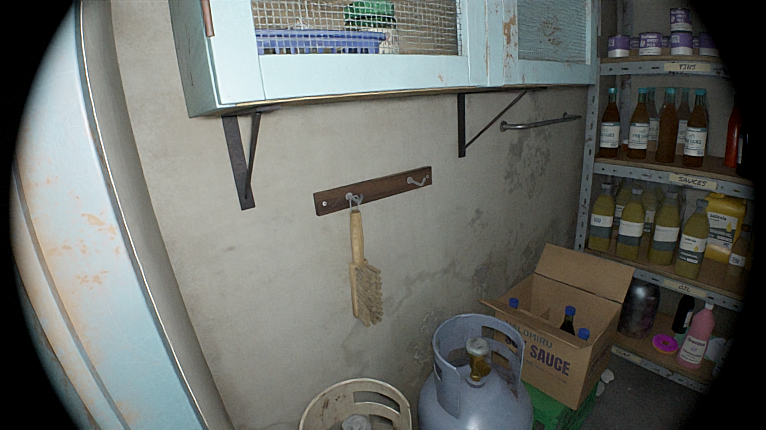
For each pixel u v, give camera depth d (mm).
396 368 873
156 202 468
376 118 666
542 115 1029
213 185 513
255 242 574
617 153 1223
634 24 1211
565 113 1105
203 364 477
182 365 250
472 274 984
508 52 410
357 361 782
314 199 614
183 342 317
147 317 189
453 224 881
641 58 960
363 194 665
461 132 812
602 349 902
